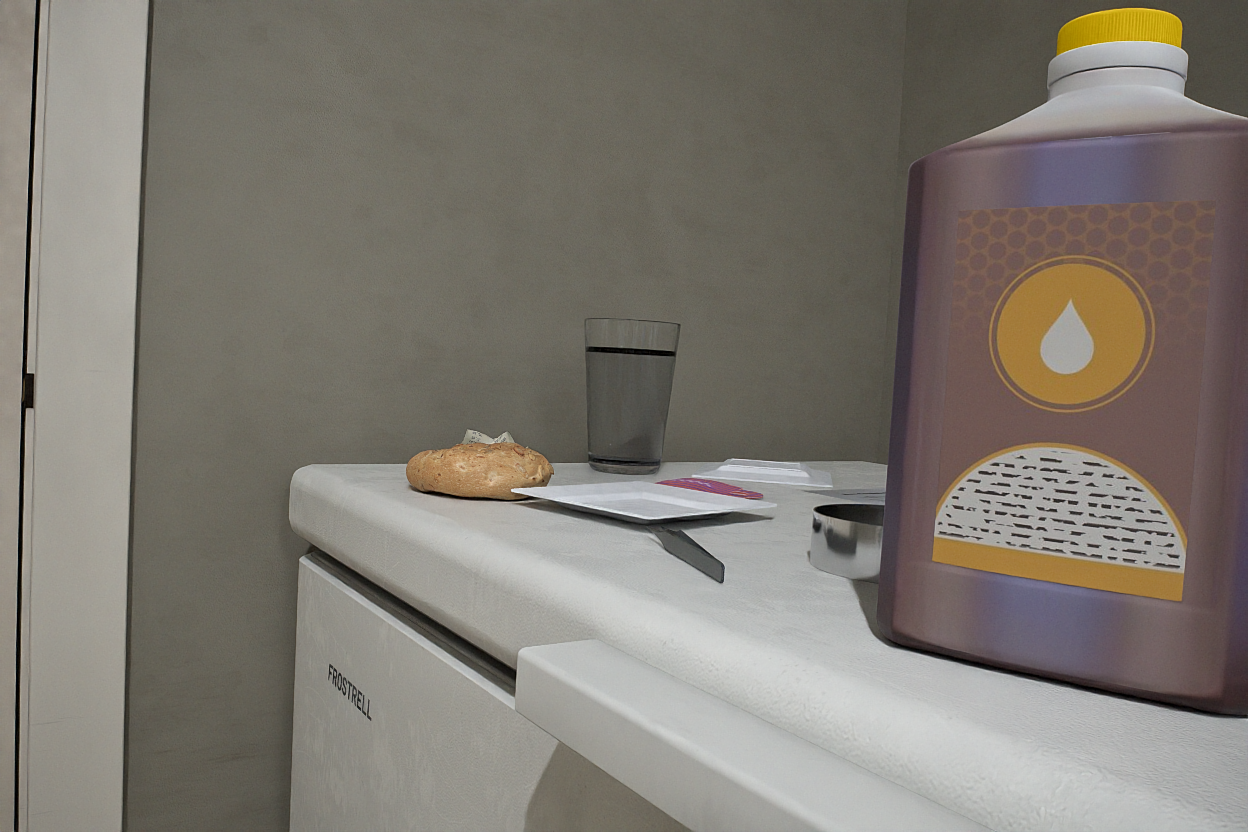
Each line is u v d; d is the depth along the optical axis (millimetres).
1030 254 289
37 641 705
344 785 639
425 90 853
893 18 1165
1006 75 1062
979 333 299
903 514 315
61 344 700
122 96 709
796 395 1123
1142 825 207
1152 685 271
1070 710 267
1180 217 266
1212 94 882
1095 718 261
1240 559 260
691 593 384
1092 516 278
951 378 304
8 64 682
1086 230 280
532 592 423
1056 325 285
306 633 713
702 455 1054
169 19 737
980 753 242
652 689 322
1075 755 234
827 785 253
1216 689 262
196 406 769
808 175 1108
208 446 777
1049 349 286
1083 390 280
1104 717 263
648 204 991
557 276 940
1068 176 283
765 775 257
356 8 815
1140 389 272
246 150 775
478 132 884
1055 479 284
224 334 777
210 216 765
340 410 833
